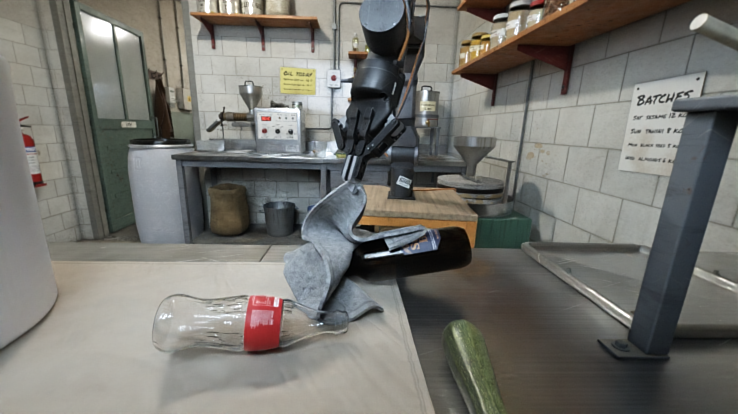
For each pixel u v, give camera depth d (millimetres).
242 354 307
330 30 2638
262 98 2752
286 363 298
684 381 290
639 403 265
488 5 1779
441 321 371
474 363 260
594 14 912
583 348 331
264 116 2396
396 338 337
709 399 271
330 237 541
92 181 2916
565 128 1291
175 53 4516
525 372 296
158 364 292
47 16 2553
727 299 430
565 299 428
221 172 2897
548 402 263
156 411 244
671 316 307
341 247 444
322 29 2634
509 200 1527
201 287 430
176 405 250
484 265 529
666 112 870
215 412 245
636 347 329
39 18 2555
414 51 737
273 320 295
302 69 2700
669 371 302
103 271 469
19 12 2406
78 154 2818
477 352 269
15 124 331
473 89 2290
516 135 1676
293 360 302
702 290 454
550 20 977
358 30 2644
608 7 859
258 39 2639
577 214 1214
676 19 854
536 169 1491
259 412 246
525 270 514
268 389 268
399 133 443
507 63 1597
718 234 747
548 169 1398
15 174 321
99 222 3006
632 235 975
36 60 2542
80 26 2761
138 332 334
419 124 2562
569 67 1259
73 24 2730
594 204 1130
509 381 284
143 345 315
